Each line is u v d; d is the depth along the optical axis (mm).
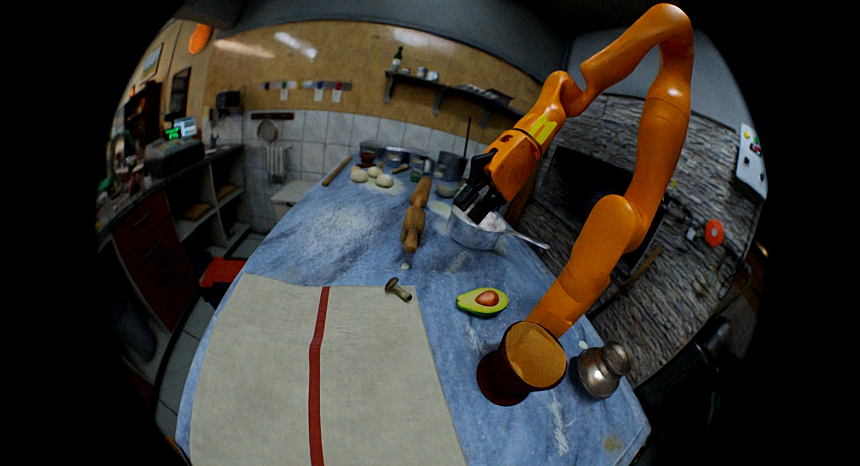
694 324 258
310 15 709
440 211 814
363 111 1276
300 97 1088
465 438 171
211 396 81
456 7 891
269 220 1548
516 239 776
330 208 605
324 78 1063
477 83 1288
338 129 1306
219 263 640
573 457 116
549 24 962
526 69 1239
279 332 227
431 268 486
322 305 306
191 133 647
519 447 154
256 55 742
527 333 274
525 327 271
